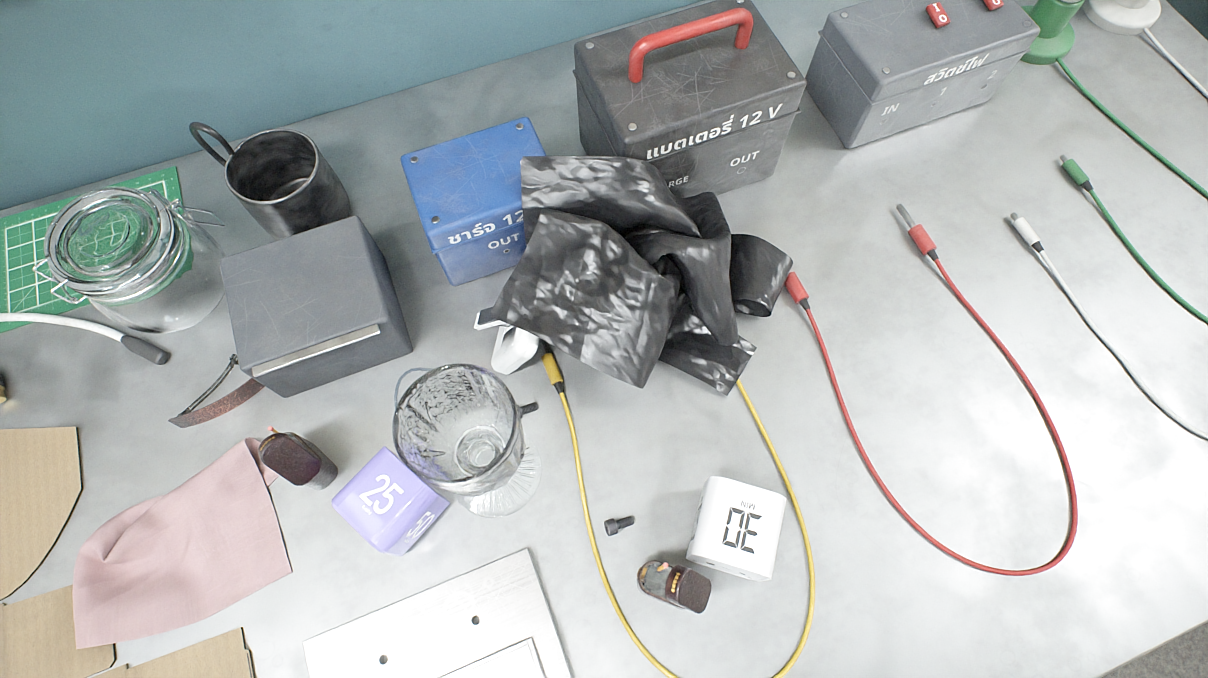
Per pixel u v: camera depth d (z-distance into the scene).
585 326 0.519
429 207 0.532
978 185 0.654
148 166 0.666
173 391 0.570
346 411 0.563
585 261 0.523
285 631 0.494
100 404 0.566
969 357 0.581
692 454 0.547
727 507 0.471
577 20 0.740
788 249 0.625
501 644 0.481
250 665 0.483
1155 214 0.640
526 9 0.701
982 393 0.568
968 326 0.593
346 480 0.539
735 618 0.497
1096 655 0.487
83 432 0.556
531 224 0.544
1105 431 0.554
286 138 0.597
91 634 0.466
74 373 0.577
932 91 0.630
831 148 0.673
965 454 0.547
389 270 0.617
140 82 0.609
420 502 0.476
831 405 0.564
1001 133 0.680
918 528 0.520
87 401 0.567
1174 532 0.521
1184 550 0.516
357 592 0.505
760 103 0.539
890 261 0.620
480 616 0.489
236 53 0.620
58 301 0.603
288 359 0.501
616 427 0.556
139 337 0.590
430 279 0.613
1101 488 0.535
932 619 0.497
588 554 0.516
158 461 0.546
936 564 0.512
